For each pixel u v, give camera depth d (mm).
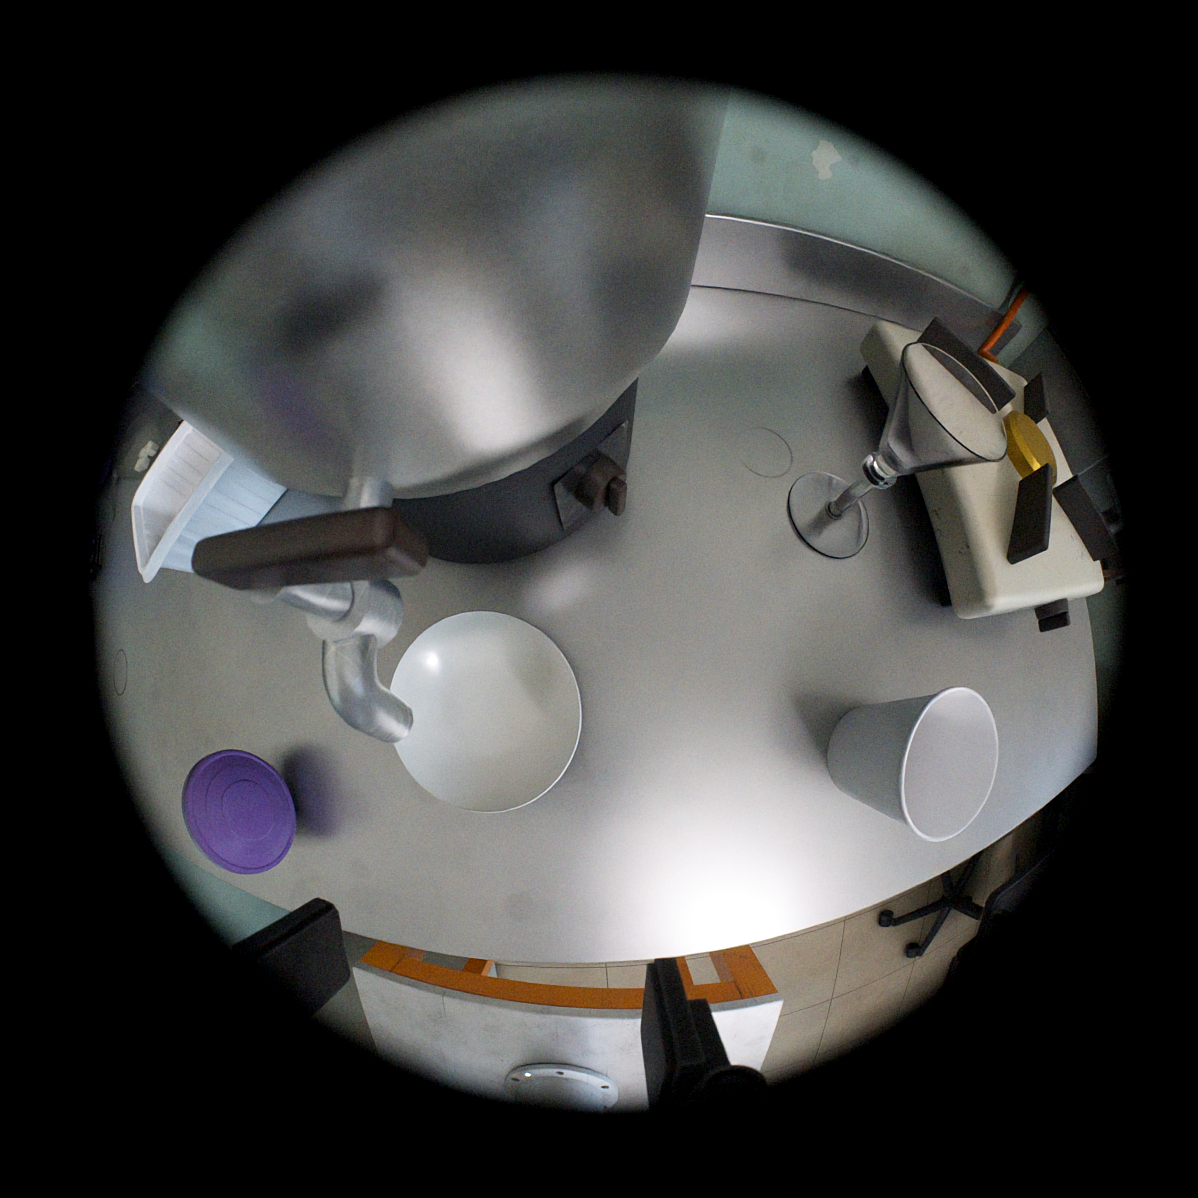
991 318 249
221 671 207
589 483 179
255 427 65
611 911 177
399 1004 219
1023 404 214
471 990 248
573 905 178
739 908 177
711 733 205
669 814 193
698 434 254
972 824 181
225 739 194
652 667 214
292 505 241
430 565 229
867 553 234
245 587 57
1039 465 172
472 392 79
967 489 183
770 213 223
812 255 251
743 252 261
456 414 83
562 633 219
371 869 179
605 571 228
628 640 218
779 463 250
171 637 211
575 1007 244
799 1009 754
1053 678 207
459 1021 218
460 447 95
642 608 223
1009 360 308
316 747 197
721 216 227
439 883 179
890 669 213
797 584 227
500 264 53
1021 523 167
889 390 234
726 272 284
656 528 236
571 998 257
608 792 196
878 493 246
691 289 302
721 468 248
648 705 209
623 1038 219
